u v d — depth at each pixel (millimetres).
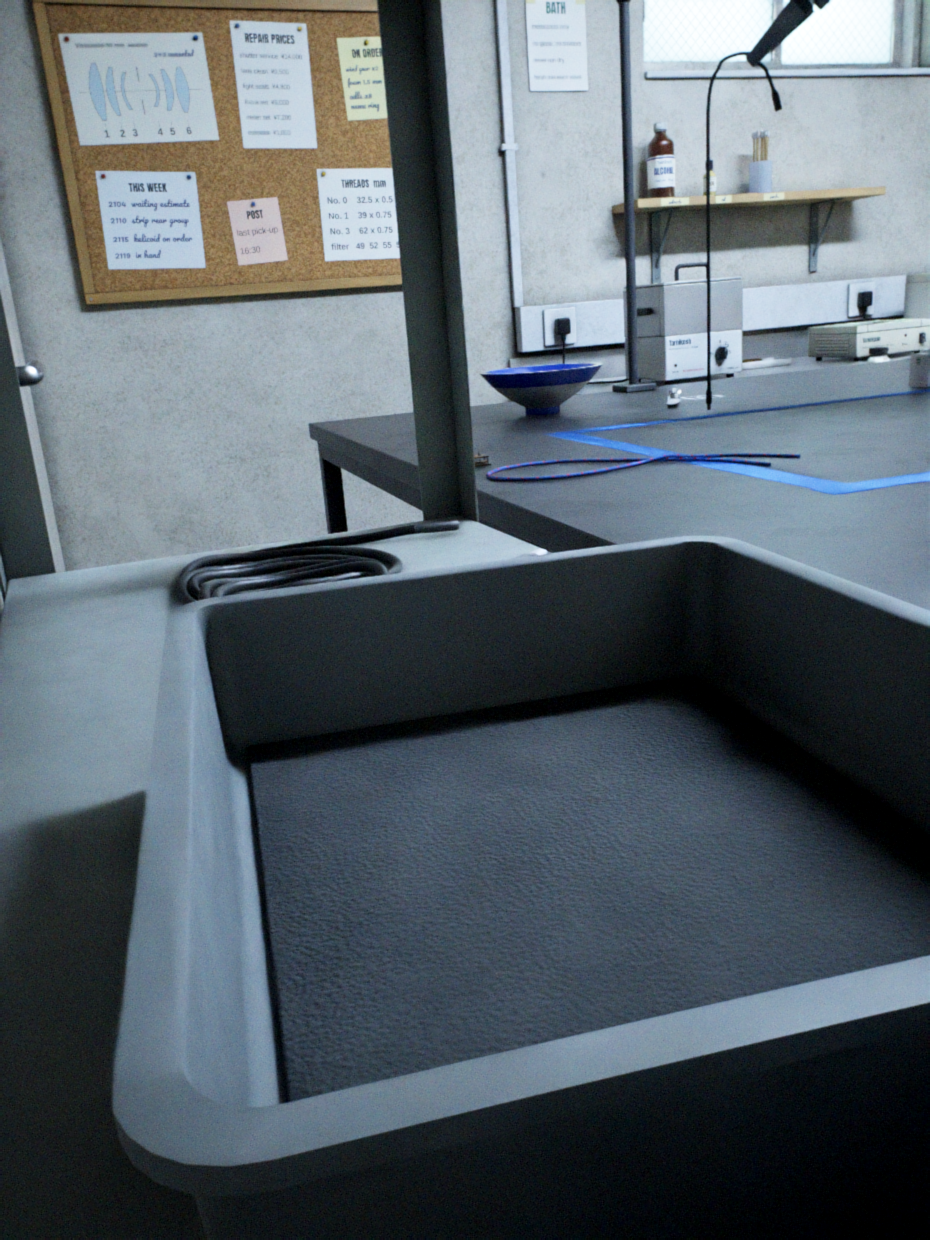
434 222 720
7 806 340
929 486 831
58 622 561
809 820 275
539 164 2508
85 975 245
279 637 357
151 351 2302
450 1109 119
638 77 2543
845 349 2552
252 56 2224
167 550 2415
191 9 2165
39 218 2168
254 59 2227
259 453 2436
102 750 380
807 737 326
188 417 2362
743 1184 141
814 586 319
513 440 1348
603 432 1356
